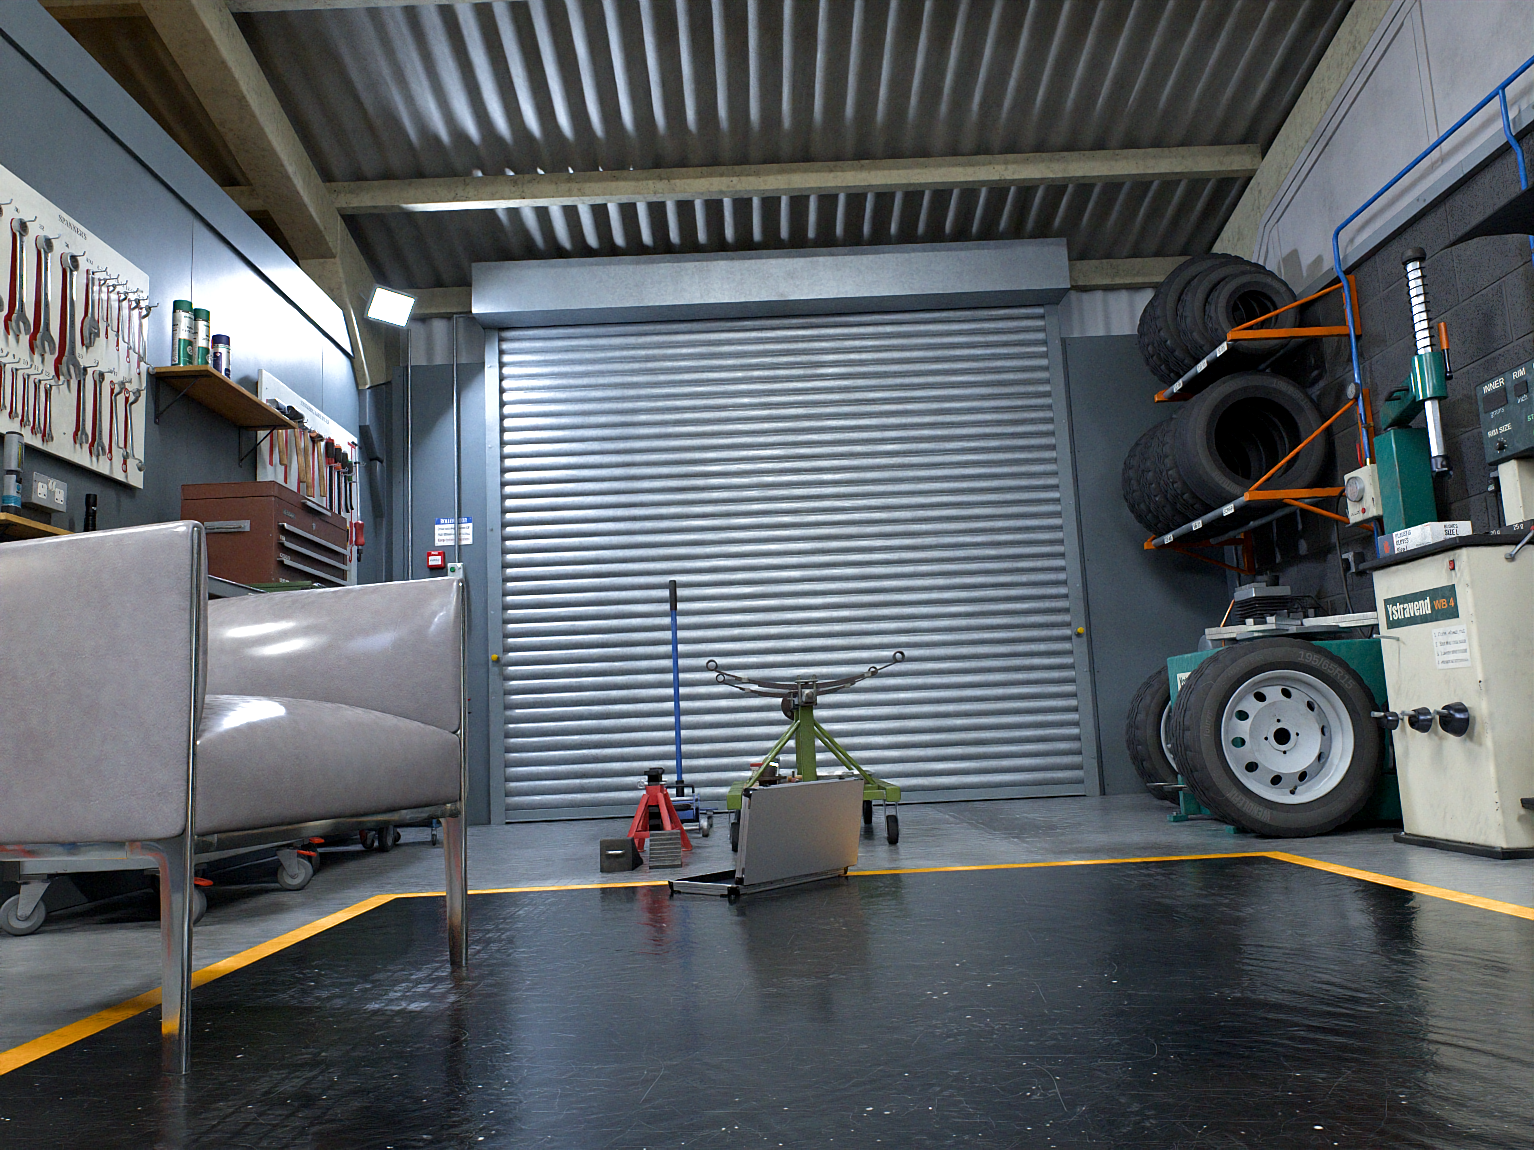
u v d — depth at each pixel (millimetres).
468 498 6045
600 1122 1171
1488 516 3891
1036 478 6019
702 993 1740
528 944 2240
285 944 2377
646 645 5896
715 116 5189
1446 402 4091
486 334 6097
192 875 1460
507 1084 1318
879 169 5411
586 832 4977
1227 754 3486
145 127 3731
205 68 4313
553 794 5789
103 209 3489
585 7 4567
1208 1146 1029
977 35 4831
